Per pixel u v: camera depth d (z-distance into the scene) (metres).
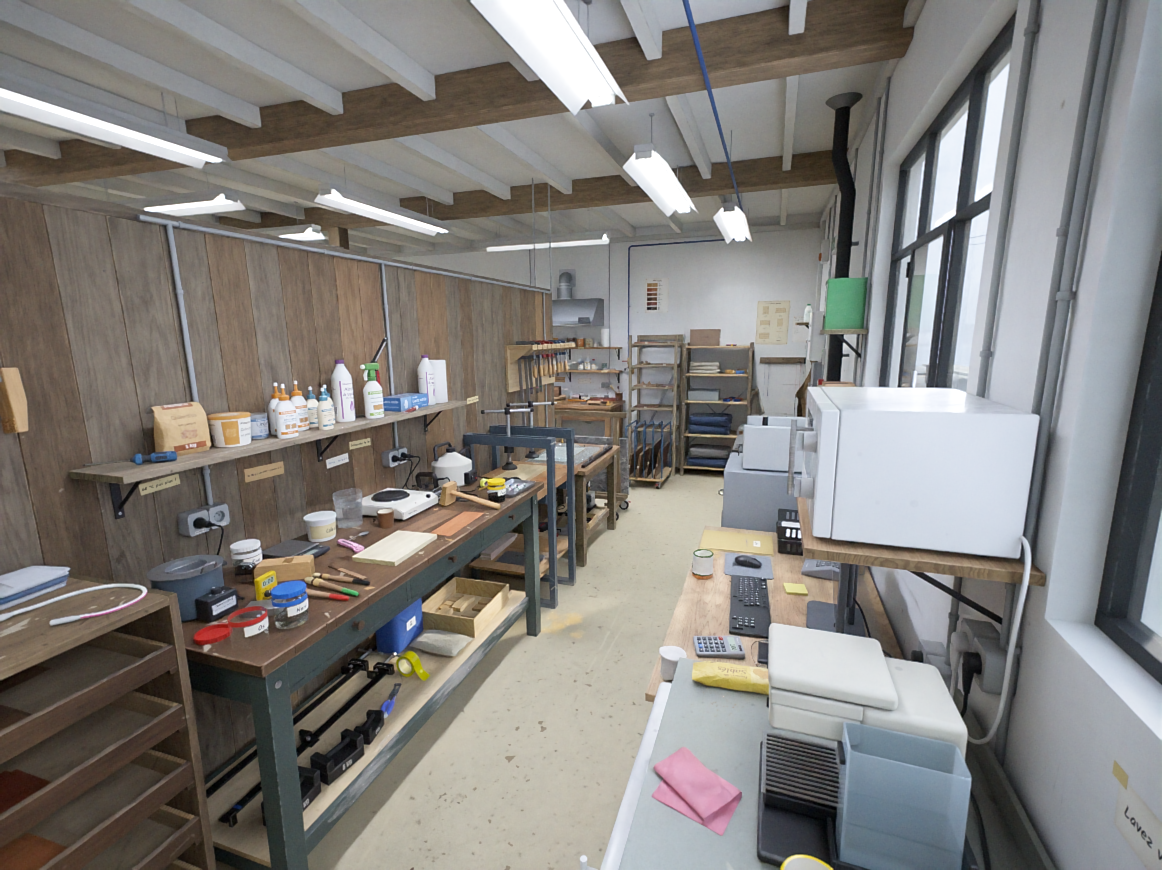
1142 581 0.818
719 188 4.255
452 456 2.996
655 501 5.642
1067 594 0.877
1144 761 0.659
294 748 1.530
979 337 1.235
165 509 1.789
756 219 6.275
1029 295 1.006
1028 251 1.021
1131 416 0.807
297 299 2.230
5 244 1.403
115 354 1.636
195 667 1.535
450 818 1.979
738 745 1.094
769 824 0.896
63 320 1.518
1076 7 0.915
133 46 2.511
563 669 2.834
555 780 2.137
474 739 2.356
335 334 2.429
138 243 1.680
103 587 1.372
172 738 1.419
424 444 3.091
